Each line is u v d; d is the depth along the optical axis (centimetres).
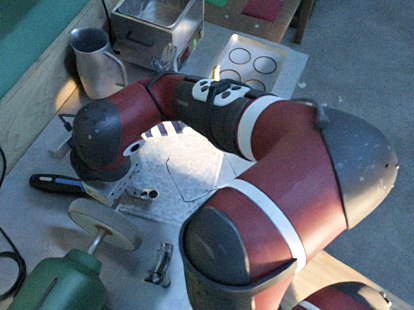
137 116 68.0
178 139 102.2
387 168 38.1
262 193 35.2
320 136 38.9
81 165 74.7
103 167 72.4
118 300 82.6
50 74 98.0
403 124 210.9
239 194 35.6
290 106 46.7
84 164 74.8
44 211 92.0
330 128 39.1
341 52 236.0
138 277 85.0
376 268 172.4
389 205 187.4
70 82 107.0
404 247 177.4
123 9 103.9
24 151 99.5
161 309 81.9
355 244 177.6
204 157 99.7
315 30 244.8
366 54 235.7
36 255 86.9
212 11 140.1
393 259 174.6
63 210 92.2
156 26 98.5
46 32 94.3
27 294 64.4
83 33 99.0
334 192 36.1
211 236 33.6
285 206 34.6
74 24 100.1
